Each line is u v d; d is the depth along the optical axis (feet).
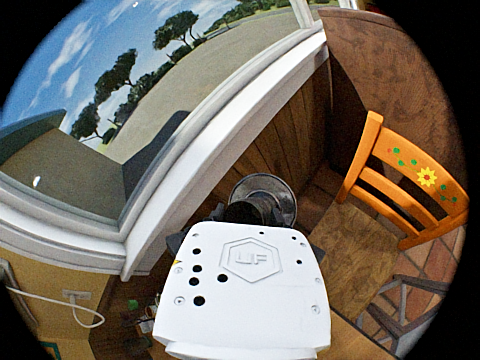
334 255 1.445
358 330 0.440
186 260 0.265
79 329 0.951
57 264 0.528
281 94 1.098
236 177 1.421
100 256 0.838
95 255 0.802
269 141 1.428
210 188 1.234
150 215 1.019
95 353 1.036
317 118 1.851
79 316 0.888
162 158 1.045
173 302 0.176
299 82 1.133
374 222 1.272
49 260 0.467
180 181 0.960
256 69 0.997
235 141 1.111
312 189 3.246
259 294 0.194
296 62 0.857
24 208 0.341
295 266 0.252
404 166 0.548
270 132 1.358
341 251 1.413
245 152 1.301
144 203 1.108
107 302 1.140
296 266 0.252
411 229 0.684
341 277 1.286
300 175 2.592
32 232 0.358
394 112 0.789
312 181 3.312
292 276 0.227
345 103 1.372
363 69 0.741
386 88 0.672
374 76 0.694
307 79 1.217
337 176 2.990
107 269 0.920
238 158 1.289
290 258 0.274
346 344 0.424
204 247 0.303
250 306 0.173
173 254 0.374
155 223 0.952
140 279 1.344
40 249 0.406
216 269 0.244
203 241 0.322
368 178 0.971
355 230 1.397
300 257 0.277
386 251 1.046
